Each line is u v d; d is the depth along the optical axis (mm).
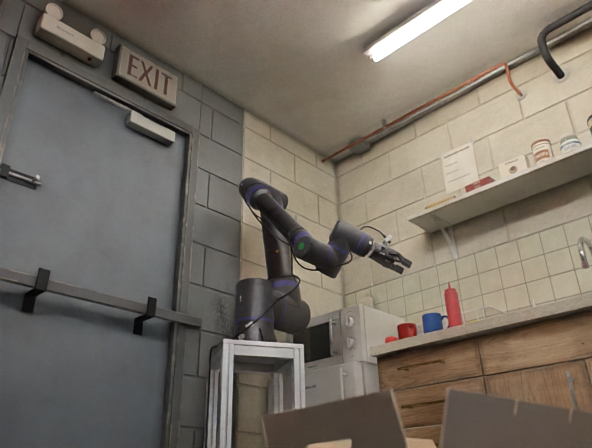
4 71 2147
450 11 2447
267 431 958
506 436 829
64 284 1984
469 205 2669
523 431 858
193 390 2287
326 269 2228
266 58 2806
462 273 2734
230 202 2820
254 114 3206
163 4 2494
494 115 2889
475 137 2932
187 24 2600
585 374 1690
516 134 2761
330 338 2429
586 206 2404
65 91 2355
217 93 3038
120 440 2024
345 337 2427
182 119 2767
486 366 1921
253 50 2755
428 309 2810
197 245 2564
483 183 2613
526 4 2527
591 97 2541
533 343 1831
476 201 2634
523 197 2608
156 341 2271
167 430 2132
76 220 2191
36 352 1913
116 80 2520
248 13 2547
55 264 2068
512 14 2578
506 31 2671
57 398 1913
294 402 1981
